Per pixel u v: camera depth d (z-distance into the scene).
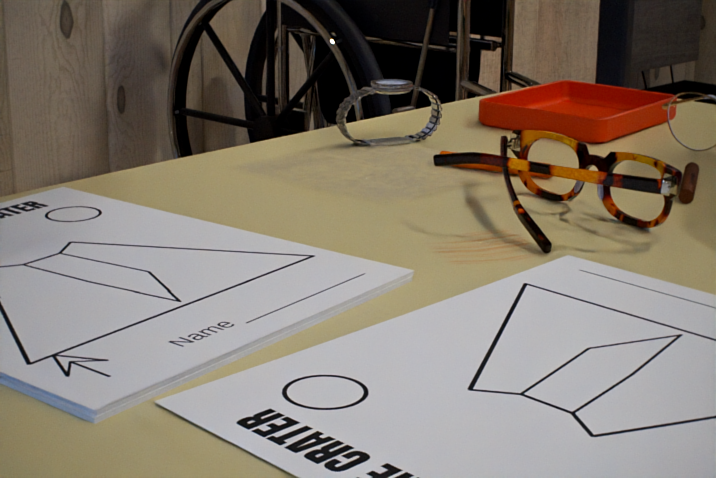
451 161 0.712
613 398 0.471
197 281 0.591
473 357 0.512
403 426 0.446
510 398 0.471
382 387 0.481
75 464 0.415
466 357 0.512
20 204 0.728
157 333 0.523
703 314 0.563
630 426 0.447
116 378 0.475
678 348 0.522
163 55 2.402
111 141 2.354
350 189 0.786
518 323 0.552
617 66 1.460
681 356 0.513
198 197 0.765
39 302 0.560
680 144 0.932
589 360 0.509
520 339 0.532
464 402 0.468
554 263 0.638
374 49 2.086
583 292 0.593
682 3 3.350
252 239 0.660
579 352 0.518
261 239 0.660
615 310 0.569
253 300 0.565
